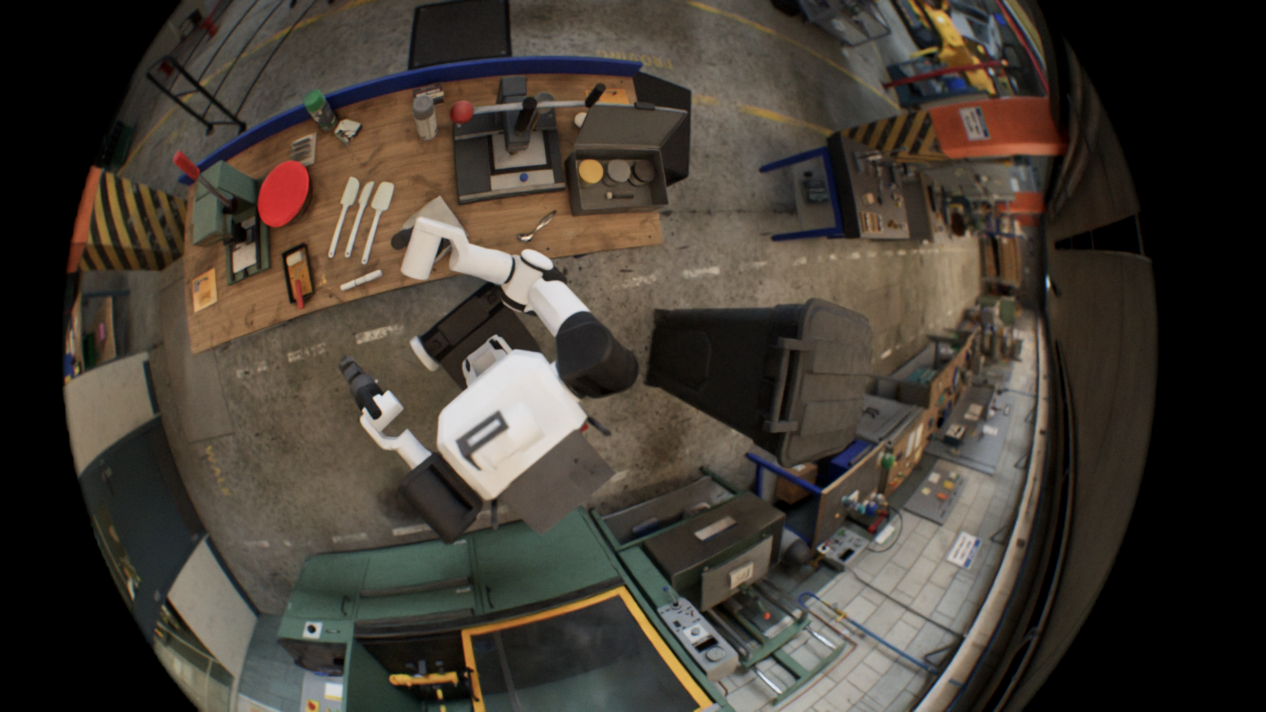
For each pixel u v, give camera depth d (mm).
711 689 777
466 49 1588
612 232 1188
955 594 1014
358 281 892
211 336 668
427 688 1089
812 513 2489
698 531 1835
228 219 521
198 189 391
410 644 1076
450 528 567
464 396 633
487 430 583
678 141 1731
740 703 1070
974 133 1297
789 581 1877
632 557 1745
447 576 1501
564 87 1053
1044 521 795
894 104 3512
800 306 1258
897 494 2266
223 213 488
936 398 2643
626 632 1497
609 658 1492
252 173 663
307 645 765
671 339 2039
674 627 1213
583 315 722
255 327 762
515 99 790
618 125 938
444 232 665
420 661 1090
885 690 717
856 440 2433
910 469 2449
